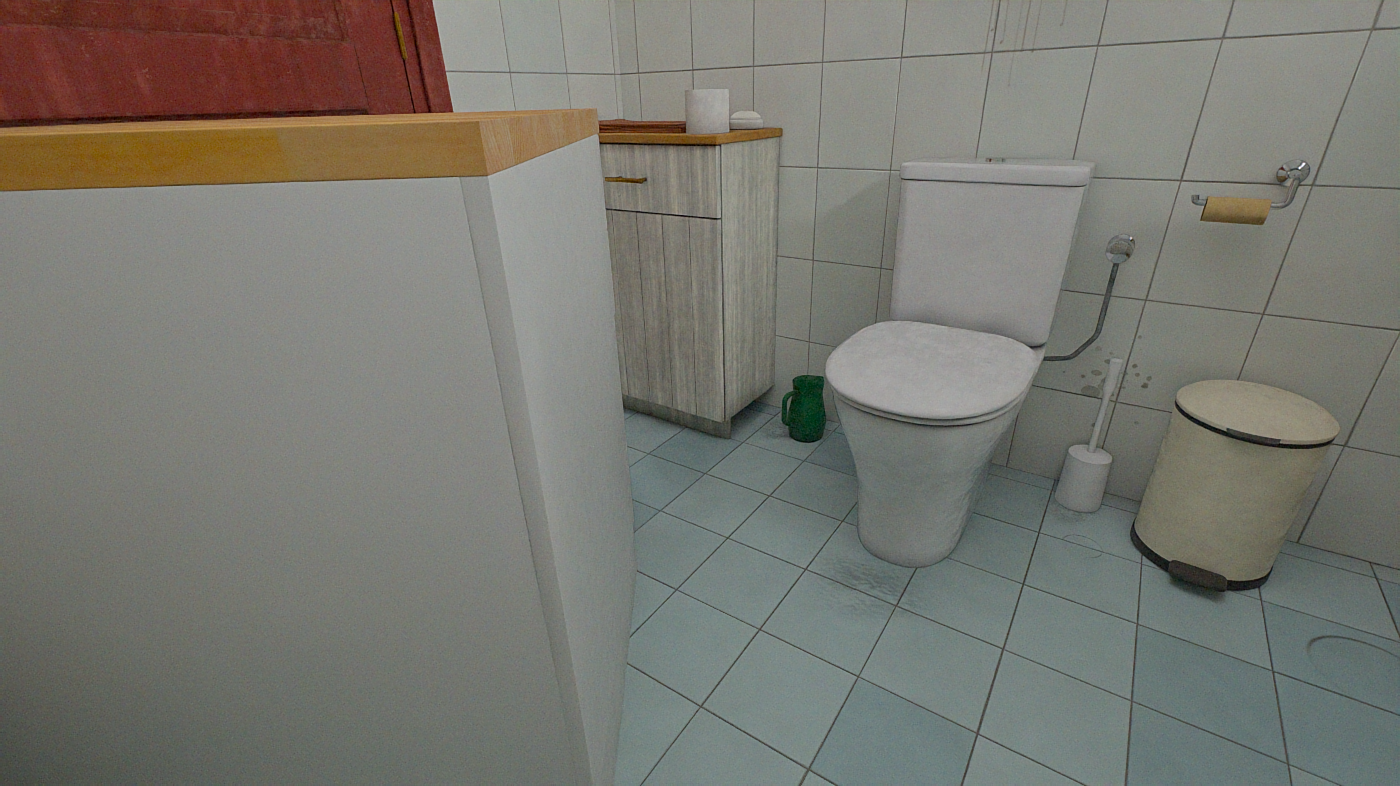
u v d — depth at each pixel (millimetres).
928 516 1272
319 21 1244
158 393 533
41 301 495
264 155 453
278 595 635
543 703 717
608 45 1860
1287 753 960
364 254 487
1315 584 1278
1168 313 1365
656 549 1434
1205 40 1172
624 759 979
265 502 585
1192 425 1221
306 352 521
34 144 446
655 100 1889
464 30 1481
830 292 1803
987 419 1078
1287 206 1145
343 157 455
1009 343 1296
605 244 1069
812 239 1772
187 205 467
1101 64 1269
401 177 462
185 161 453
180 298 498
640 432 1941
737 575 1349
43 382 526
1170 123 1243
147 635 654
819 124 1639
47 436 548
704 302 1673
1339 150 1127
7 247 476
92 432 548
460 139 452
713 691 1089
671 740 1006
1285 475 1146
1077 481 1492
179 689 690
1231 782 921
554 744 749
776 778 945
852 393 1118
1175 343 1378
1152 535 1342
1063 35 1285
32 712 699
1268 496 1168
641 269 1755
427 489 584
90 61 991
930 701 1057
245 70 1158
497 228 481
